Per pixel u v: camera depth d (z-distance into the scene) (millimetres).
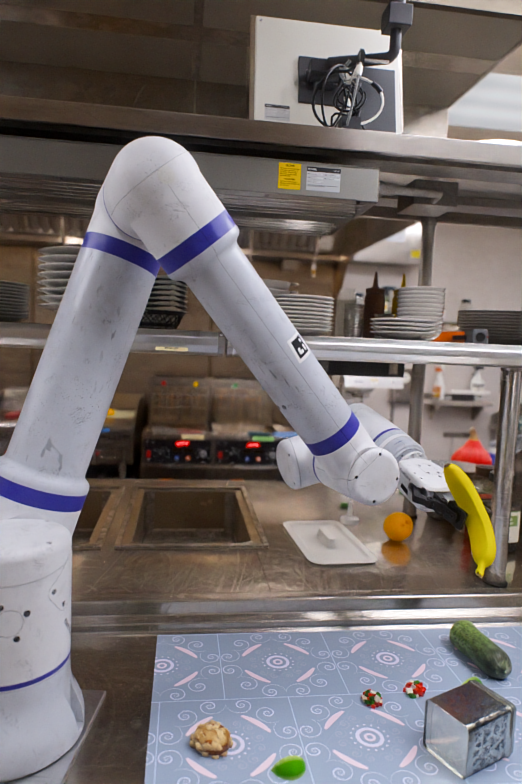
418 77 2173
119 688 927
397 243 4010
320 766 769
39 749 729
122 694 911
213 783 731
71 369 892
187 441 3172
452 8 1723
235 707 886
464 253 4282
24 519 840
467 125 2909
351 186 1171
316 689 942
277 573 1296
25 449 889
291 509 1807
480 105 2668
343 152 1222
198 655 1028
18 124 1133
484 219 1762
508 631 1168
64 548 765
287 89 1356
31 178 1219
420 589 1243
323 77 1236
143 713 867
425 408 4354
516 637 1145
